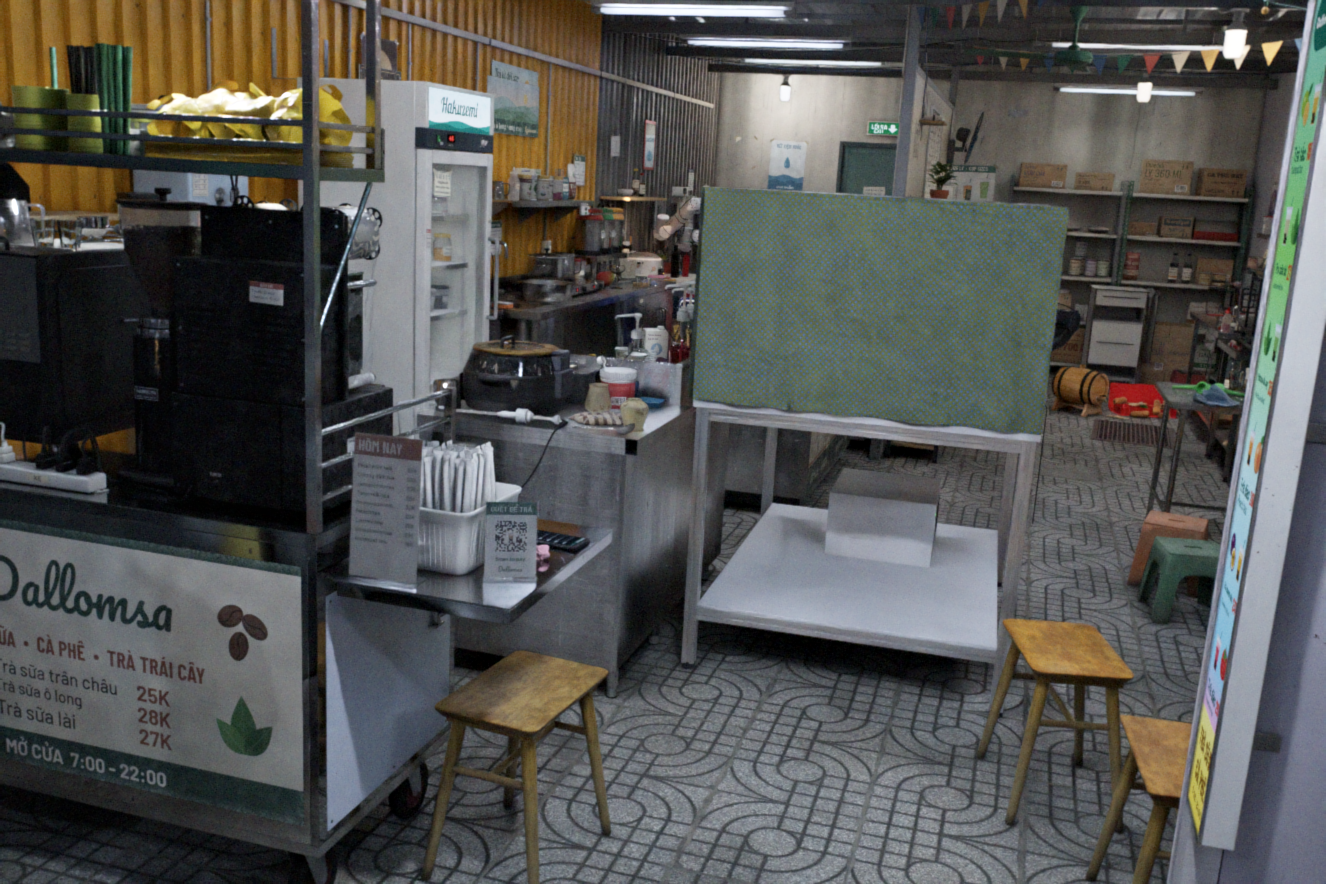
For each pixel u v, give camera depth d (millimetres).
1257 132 10784
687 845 2949
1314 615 1993
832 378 3663
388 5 5948
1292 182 1904
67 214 3888
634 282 8372
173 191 4310
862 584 4246
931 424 3631
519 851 2882
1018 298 3479
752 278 3667
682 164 11125
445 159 5021
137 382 2551
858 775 3349
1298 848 2073
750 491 5948
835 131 11845
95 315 2657
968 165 11546
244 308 2344
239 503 2484
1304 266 1804
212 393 2403
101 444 2914
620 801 3139
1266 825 2081
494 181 7049
